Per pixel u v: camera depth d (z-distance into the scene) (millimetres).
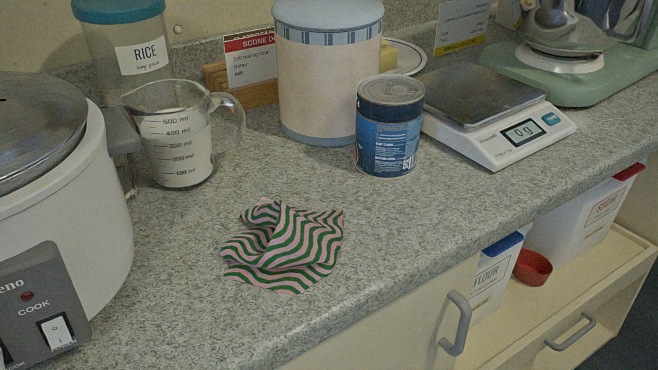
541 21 821
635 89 909
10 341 400
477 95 777
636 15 807
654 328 1607
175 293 525
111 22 661
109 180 461
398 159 671
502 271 990
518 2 845
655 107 853
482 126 731
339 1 681
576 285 1156
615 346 1553
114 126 491
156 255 570
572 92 818
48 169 399
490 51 944
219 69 887
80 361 461
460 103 756
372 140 660
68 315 417
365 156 682
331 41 661
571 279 1170
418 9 1160
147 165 716
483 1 1036
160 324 493
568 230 1115
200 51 908
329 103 713
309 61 681
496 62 904
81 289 442
